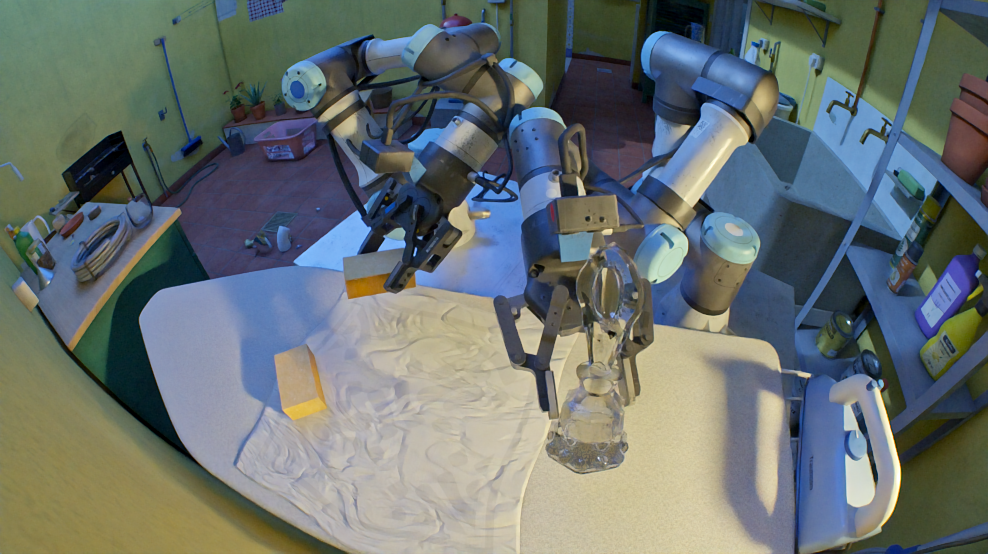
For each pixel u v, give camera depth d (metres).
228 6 2.076
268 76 2.979
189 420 0.378
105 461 0.137
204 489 0.422
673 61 0.362
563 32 3.474
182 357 0.451
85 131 1.502
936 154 0.425
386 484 0.354
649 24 3.059
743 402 0.404
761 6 1.603
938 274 0.529
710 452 0.364
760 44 1.660
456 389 0.439
